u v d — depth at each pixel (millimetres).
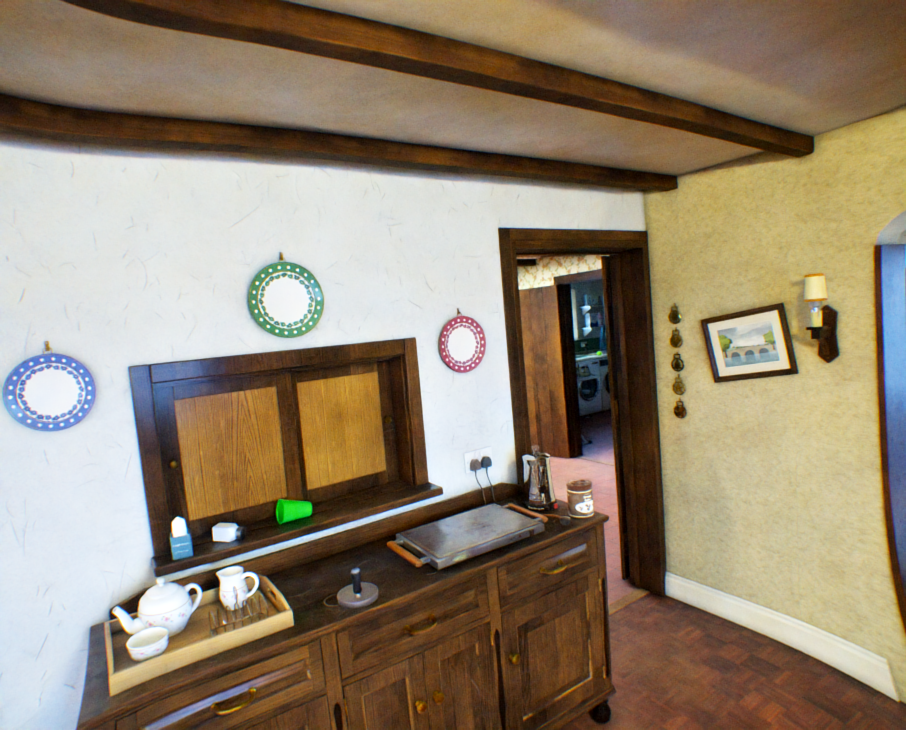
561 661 1965
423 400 2173
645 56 1366
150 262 1643
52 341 1507
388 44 1124
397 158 1870
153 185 1644
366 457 2162
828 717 2113
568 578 1976
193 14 923
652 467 2997
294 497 1980
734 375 2588
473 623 1744
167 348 1672
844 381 2195
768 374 2445
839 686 2256
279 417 1949
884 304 2062
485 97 1559
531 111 1698
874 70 1627
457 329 2247
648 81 1527
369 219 2038
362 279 2024
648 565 3088
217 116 1516
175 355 1685
